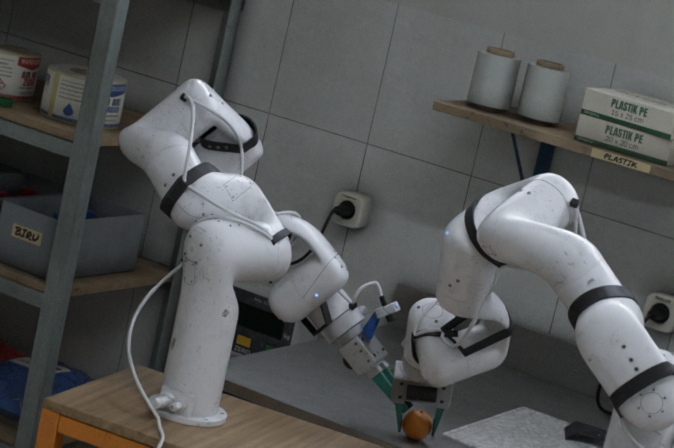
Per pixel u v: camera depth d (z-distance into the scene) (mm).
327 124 4170
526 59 3929
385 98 4096
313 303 3258
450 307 2967
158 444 2893
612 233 3859
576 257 2742
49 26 4528
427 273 4071
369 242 4136
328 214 4181
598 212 3871
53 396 2999
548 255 2741
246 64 4262
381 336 3993
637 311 2718
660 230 3807
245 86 4267
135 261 4280
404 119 4076
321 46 4166
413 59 4057
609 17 3834
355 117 4135
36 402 4025
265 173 4254
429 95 4044
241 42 4266
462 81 4004
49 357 4011
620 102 3606
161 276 4298
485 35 3972
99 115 3920
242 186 3095
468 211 2902
